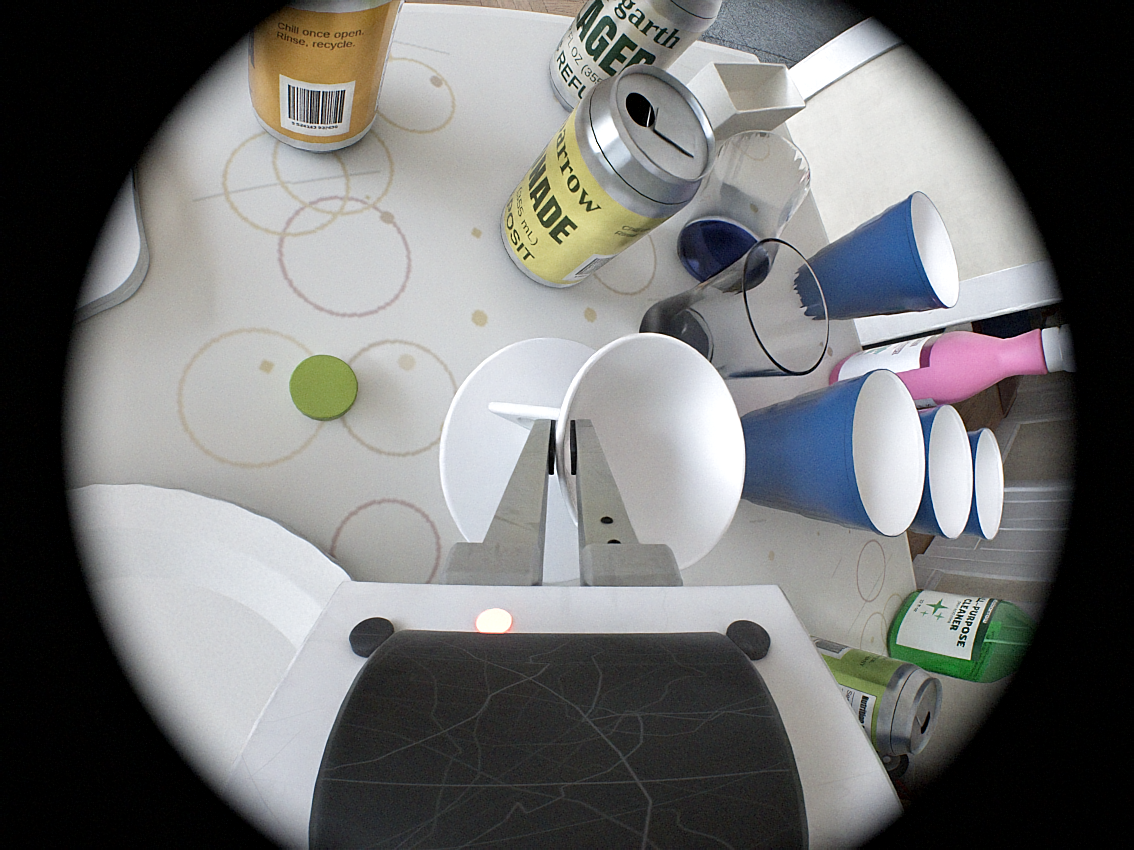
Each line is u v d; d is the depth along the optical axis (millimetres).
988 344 320
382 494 221
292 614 180
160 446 175
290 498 200
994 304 1042
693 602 67
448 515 236
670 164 175
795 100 387
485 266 259
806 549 386
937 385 337
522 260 248
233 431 191
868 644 433
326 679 52
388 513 222
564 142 184
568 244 219
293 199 209
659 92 177
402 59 242
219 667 168
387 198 233
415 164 242
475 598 67
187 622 164
